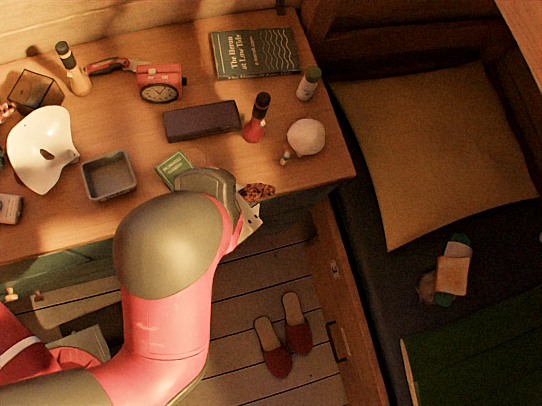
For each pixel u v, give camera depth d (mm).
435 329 1162
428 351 1127
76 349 794
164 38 887
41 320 1400
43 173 745
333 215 1229
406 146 1144
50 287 1261
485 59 1438
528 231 1303
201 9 887
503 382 1141
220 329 1492
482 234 1271
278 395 1464
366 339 1158
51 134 771
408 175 1142
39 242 750
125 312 355
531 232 1304
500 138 1199
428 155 1146
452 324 1170
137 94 848
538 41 387
